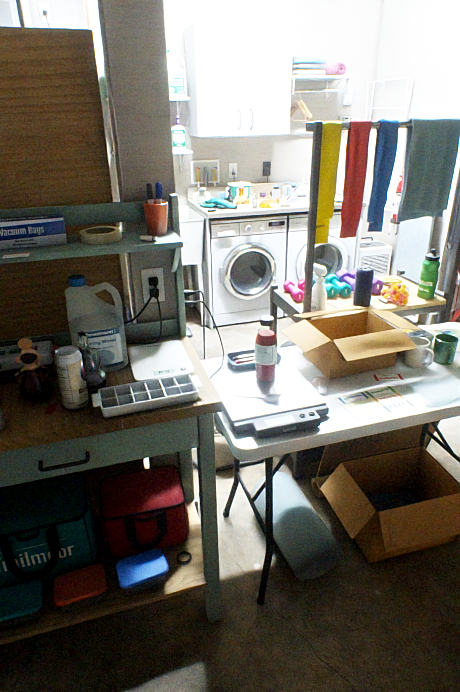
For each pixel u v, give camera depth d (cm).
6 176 140.1
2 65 129.0
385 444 227.7
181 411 122.6
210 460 135.1
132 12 124.1
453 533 179.0
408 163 183.1
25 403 125.1
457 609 168.6
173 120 373.3
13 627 143.7
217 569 154.9
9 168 139.5
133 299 158.9
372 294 217.9
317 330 167.1
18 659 154.9
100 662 153.8
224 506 213.6
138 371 136.0
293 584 178.2
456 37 317.5
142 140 137.4
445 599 172.1
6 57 128.6
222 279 368.6
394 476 211.7
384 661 153.1
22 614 141.1
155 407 121.7
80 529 151.4
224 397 148.9
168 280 157.2
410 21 356.2
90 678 149.5
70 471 121.5
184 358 142.8
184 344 155.4
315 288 194.5
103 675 150.2
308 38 377.8
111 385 132.8
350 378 166.4
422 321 388.8
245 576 181.5
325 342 159.6
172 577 158.5
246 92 350.7
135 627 164.1
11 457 114.9
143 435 123.6
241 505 214.0
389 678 148.5
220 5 350.7
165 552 167.4
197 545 170.0
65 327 164.1
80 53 133.1
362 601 171.7
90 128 141.4
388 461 206.5
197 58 332.1
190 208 387.6
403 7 361.1
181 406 123.0
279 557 189.0
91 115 140.1
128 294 420.7
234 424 137.7
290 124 401.3
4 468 115.6
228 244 361.5
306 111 361.2
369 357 168.5
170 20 345.3
